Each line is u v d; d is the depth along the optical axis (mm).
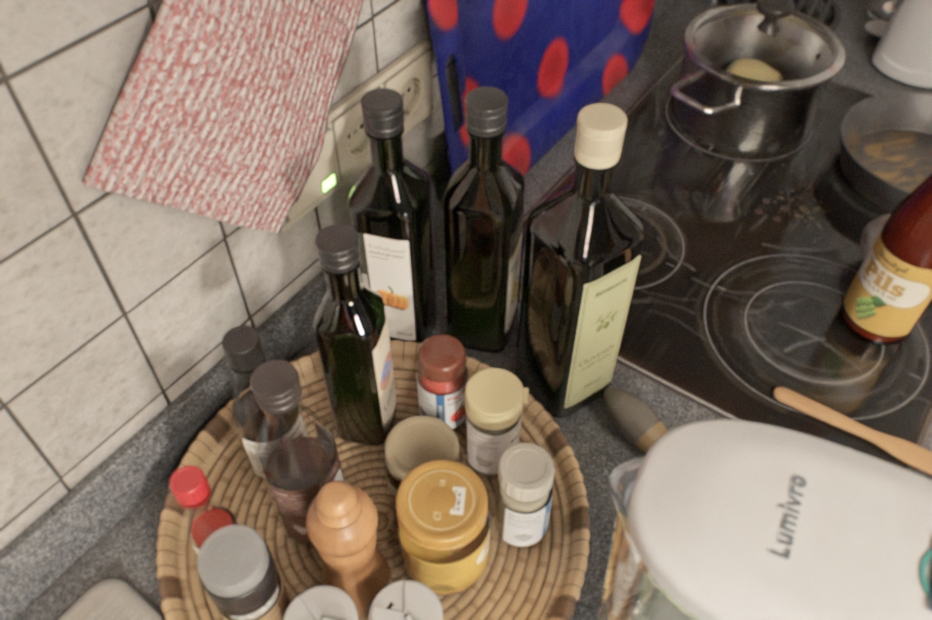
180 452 714
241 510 681
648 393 763
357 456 714
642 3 1073
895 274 726
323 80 644
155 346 658
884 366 777
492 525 671
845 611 352
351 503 524
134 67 512
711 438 413
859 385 763
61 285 554
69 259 549
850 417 740
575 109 1022
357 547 538
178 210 610
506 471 594
